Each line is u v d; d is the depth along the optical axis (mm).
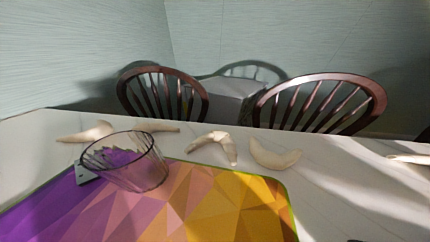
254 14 884
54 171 202
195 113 930
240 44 1033
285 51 1021
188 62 1209
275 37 963
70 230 136
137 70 532
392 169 212
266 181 188
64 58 433
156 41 899
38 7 360
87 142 262
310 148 253
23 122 325
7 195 169
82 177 181
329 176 199
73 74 464
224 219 146
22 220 144
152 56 883
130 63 708
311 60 1041
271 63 1104
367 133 1508
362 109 1299
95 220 144
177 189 176
